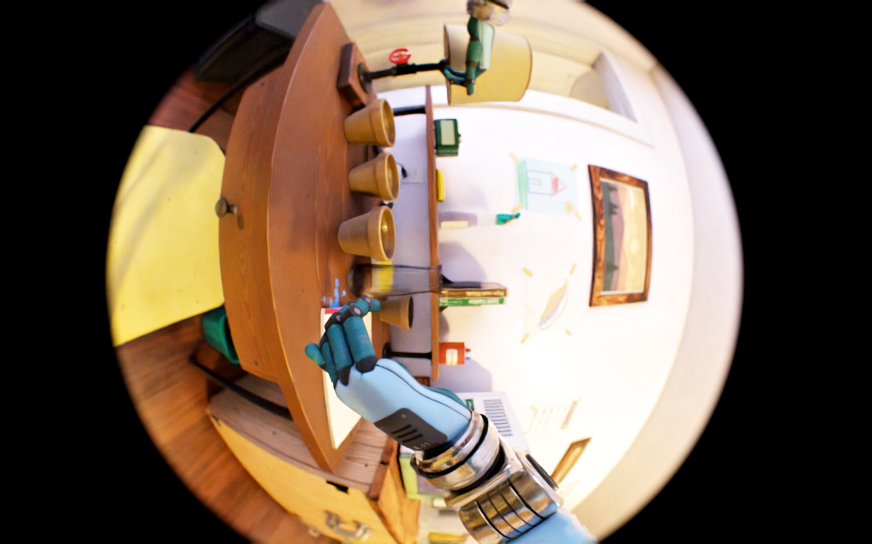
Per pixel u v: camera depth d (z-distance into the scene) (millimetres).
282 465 290
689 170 381
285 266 210
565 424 685
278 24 188
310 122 217
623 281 568
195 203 210
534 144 559
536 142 556
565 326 631
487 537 52
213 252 268
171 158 128
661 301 549
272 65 204
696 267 456
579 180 554
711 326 319
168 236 161
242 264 196
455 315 674
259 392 513
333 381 110
